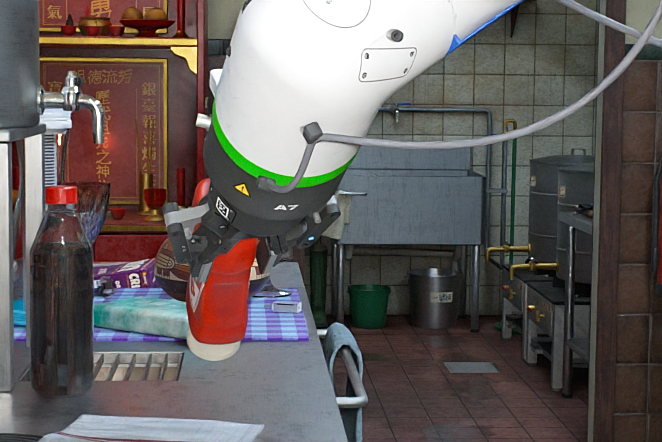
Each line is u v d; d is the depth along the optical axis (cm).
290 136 90.9
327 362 196.8
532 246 638.5
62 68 428.5
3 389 152.8
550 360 569.4
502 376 589.1
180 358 172.0
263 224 103.8
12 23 156.3
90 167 431.8
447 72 728.7
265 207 99.1
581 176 567.4
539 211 632.2
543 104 733.1
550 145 735.4
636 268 447.6
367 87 88.1
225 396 151.5
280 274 245.9
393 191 679.5
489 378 584.9
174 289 203.5
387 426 502.3
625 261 447.2
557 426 505.1
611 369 449.0
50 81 428.6
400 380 579.1
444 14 90.5
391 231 681.3
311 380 160.0
